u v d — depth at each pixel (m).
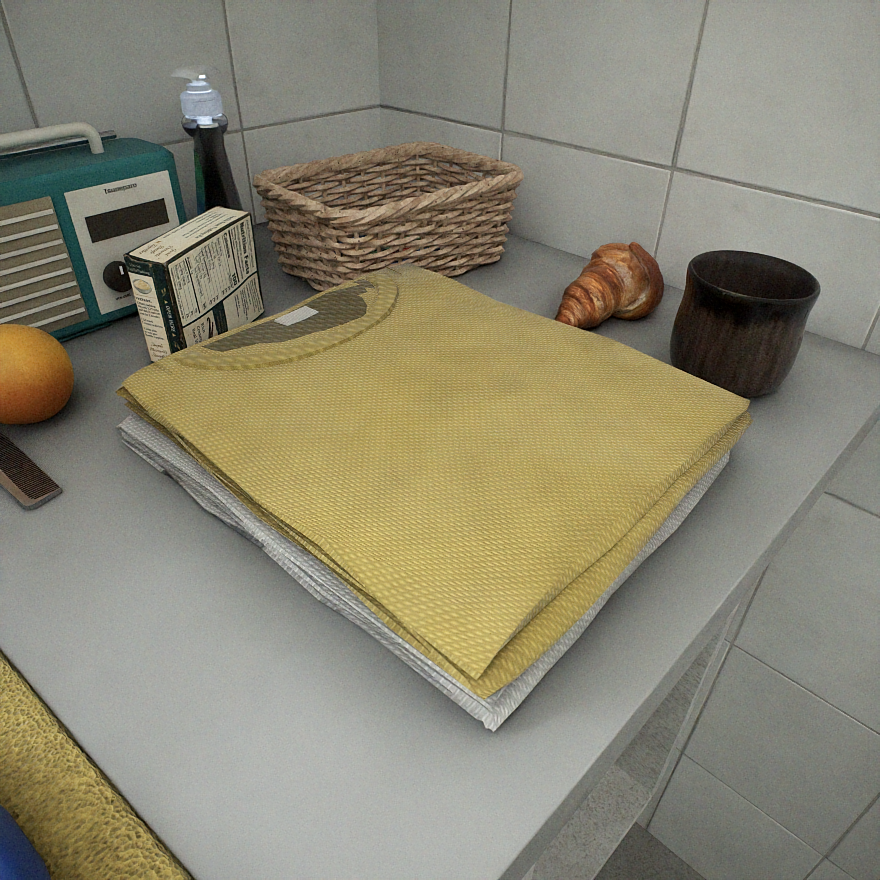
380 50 0.776
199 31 0.628
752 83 0.521
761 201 0.554
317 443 0.355
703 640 0.336
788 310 0.421
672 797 0.995
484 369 0.405
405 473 0.334
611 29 0.580
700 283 0.441
